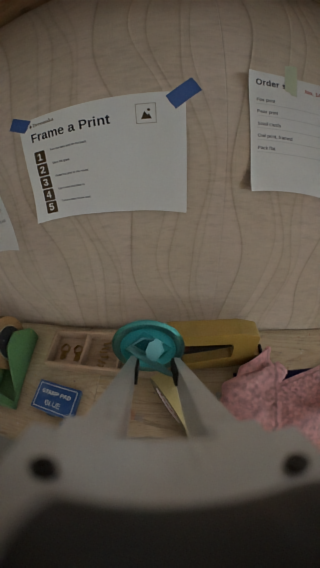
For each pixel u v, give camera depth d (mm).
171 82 144
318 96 115
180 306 399
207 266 325
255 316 401
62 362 407
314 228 247
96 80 142
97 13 66
